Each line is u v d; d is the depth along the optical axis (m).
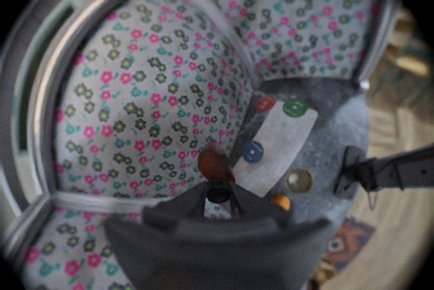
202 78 0.254
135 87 0.144
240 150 0.453
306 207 0.184
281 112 0.328
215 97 0.315
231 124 0.428
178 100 0.234
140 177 0.220
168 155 0.267
